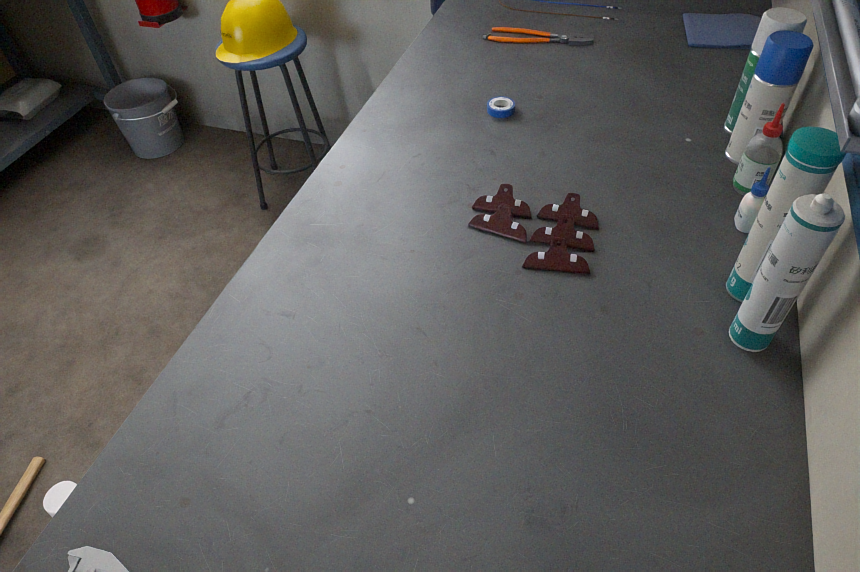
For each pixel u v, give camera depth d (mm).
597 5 1379
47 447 1632
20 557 1430
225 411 701
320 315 793
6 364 1836
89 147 2636
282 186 2363
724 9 1340
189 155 2547
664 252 836
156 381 735
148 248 2161
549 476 626
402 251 866
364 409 693
